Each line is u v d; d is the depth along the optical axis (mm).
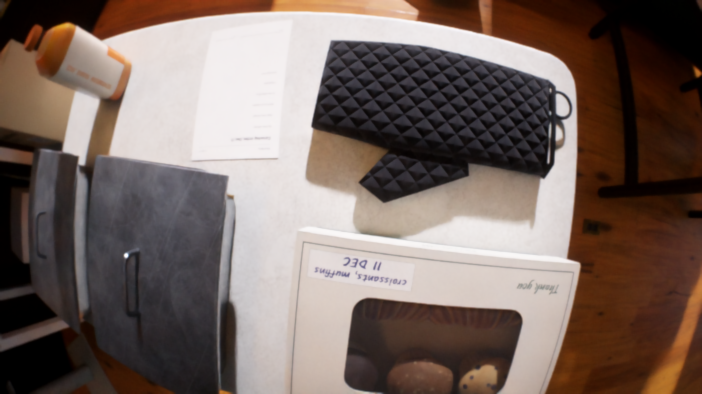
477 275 256
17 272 686
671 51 1118
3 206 587
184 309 278
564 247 348
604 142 1097
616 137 1098
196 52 356
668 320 1070
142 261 279
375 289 256
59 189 282
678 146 1098
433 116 323
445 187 351
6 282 561
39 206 281
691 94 1110
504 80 325
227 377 343
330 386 253
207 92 353
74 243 286
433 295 255
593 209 1089
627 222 1087
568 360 1070
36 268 278
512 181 351
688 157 1097
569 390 1064
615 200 1090
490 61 355
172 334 277
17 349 507
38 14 507
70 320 276
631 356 1066
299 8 1114
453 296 255
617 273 1081
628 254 1083
